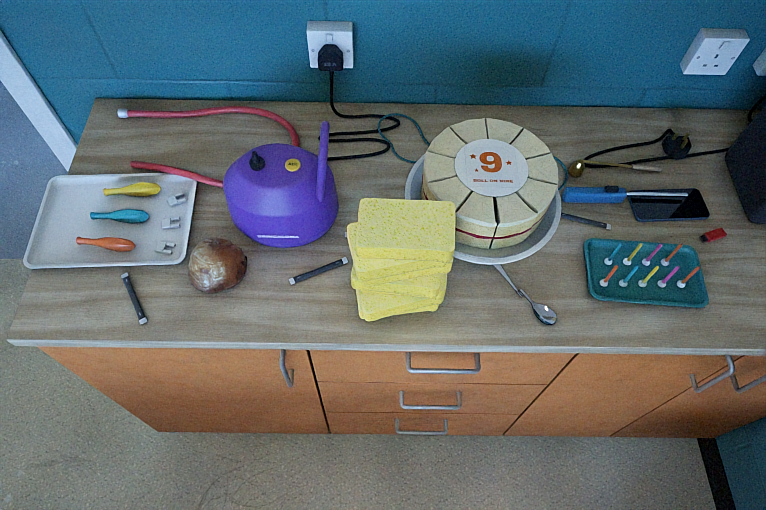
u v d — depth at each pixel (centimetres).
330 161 113.6
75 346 95.2
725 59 108.0
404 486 162.6
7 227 205.8
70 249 101.7
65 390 175.3
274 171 93.0
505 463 166.3
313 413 140.4
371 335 94.4
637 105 122.9
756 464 144.7
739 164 109.3
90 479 162.2
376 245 78.1
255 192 91.8
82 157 113.1
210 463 164.9
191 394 126.8
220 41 109.1
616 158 115.2
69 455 165.5
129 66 114.6
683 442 170.2
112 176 108.8
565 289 99.5
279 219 93.9
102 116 118.8
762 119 102.9
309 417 143.9
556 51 110.5
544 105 123.1
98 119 118.4
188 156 113.6
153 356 105.3
